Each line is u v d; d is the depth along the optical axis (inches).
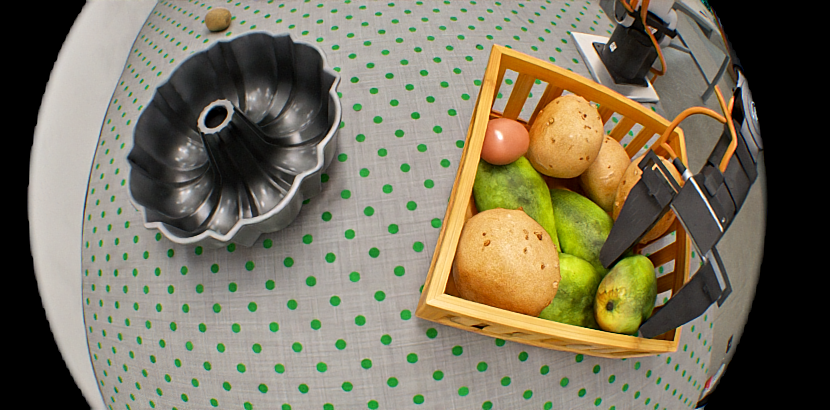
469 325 12.89
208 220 14.87
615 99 12.33
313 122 16.49
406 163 16.45
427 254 14.97
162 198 14.30
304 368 13.16
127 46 19.77
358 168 16.34
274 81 17.10
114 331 12.87
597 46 19.25
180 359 12.85
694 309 7.04
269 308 14.02
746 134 5.05
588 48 19.28
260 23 20.18
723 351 38.10
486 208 13.52
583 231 12.94
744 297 42.13
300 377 13.01
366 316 14.02
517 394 12.76
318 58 14.46
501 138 12.04
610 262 9.88
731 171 5.92
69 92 12.20
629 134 17.47
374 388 12.94
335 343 13.59
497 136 12.07
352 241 15.14
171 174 15.37
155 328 13.28
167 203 14.50
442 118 17.36
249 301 14.09
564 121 11.42
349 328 13.83
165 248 14.77
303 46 14.50
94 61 14.85
